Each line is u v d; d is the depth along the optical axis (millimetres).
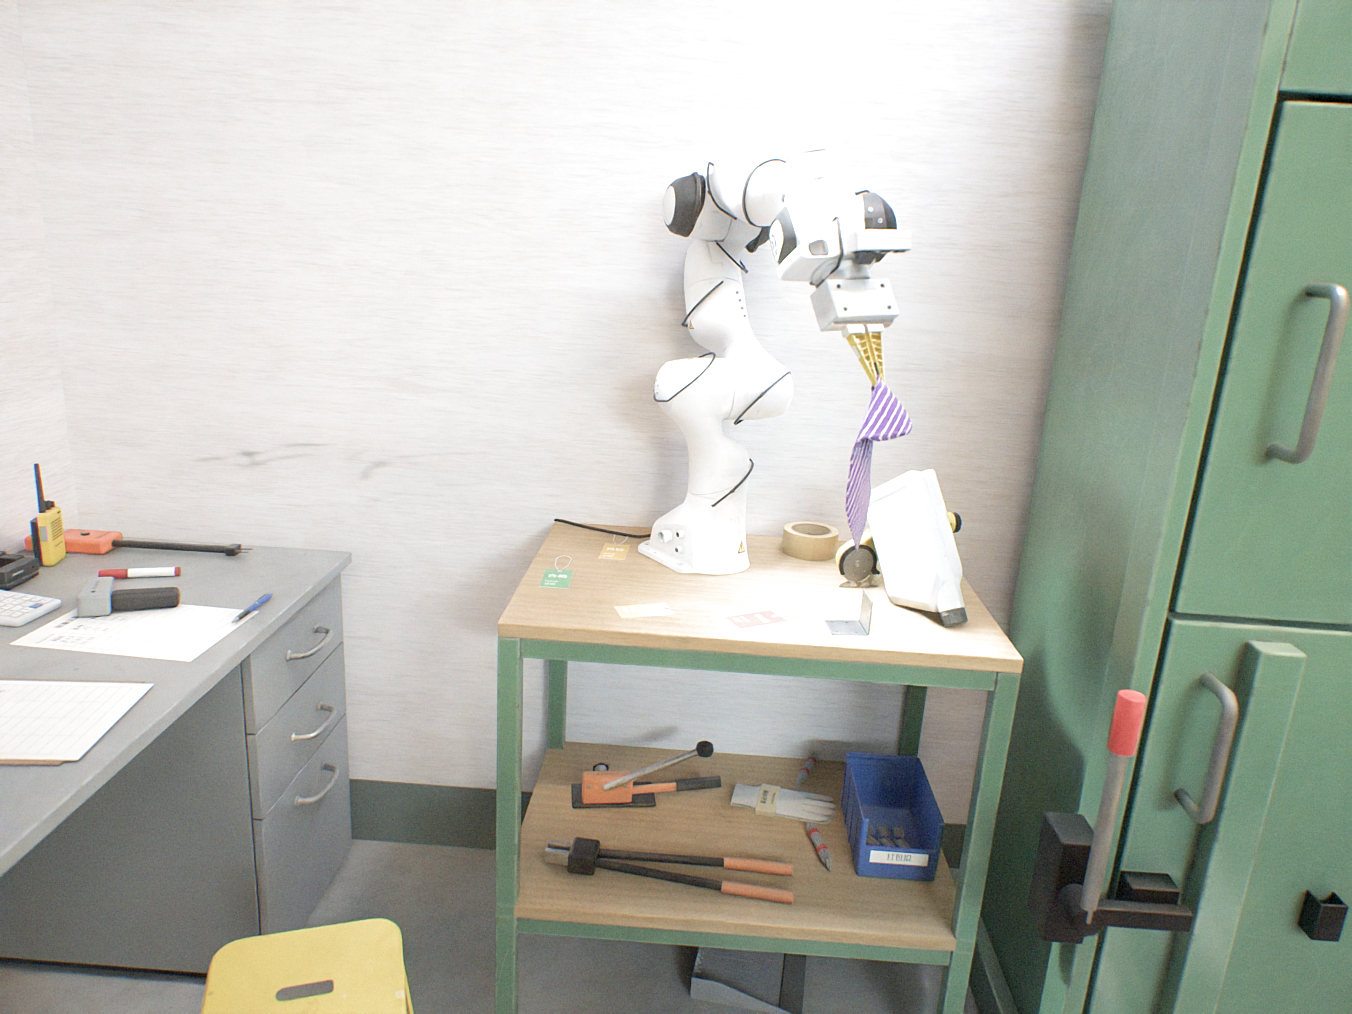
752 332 1765
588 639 1508
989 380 1930
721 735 2170
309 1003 1216
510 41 1795
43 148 1882
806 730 2158
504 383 1971
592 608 1585
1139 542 1322
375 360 1969
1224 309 1182
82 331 1977
